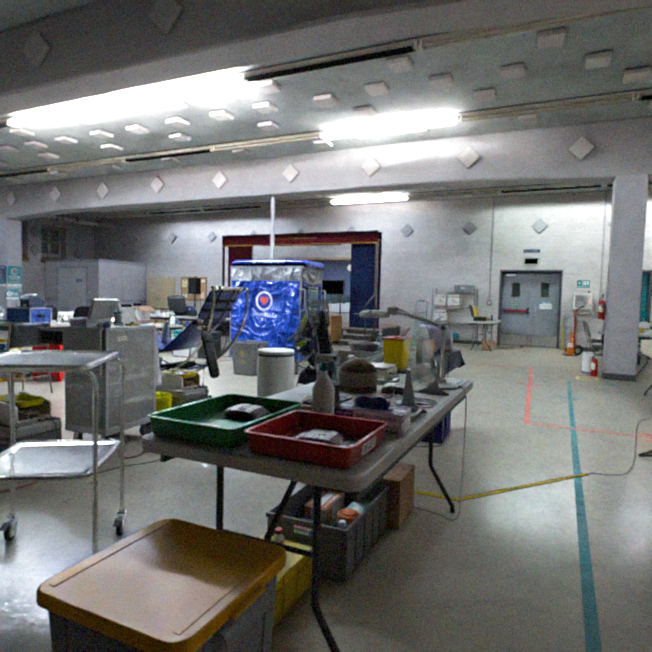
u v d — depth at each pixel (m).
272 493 3.046
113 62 5.080
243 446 1.507
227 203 16.169
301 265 7.703
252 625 1.138
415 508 2.882
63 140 9.655
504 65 6.286
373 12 3.929
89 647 1.008
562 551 2.425
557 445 4.252
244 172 10.961
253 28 4.377
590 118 7.986
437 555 2.355
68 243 19.531
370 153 9.735
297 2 4.189
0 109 6.282
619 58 6.030
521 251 13.789
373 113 7.835
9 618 1.820
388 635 1.784
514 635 1.802
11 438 2.387
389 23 4.044
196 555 1.206
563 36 5.429
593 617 1.917
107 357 2.243
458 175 9.053
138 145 10.100
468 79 6.708
